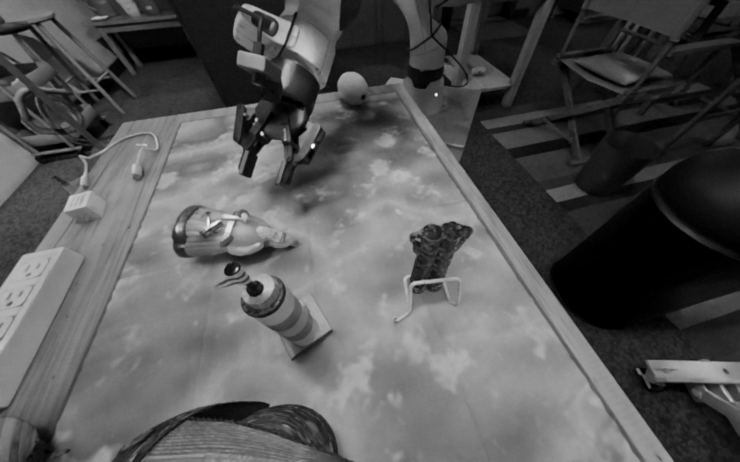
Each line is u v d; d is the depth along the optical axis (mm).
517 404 260
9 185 1538
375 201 439
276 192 458
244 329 311
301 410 190
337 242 388
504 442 242
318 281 348
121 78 2560
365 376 278
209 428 120
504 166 1600
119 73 2609
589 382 270
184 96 2287
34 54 1579
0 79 1496
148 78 2546
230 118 621
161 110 2137
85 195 421
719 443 779
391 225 406
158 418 259
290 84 330
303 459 107
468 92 947
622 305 847
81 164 1705
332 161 510
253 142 354
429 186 459
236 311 325
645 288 756
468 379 274
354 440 245
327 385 272
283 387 270
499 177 1538
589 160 1383
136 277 358
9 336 281
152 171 504
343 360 285
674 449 773
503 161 1630
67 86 1741
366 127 584
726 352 931
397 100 659
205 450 108
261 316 186
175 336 308
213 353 295
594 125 1860
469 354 289
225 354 294
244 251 342
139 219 427
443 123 820
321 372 276
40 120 1524
